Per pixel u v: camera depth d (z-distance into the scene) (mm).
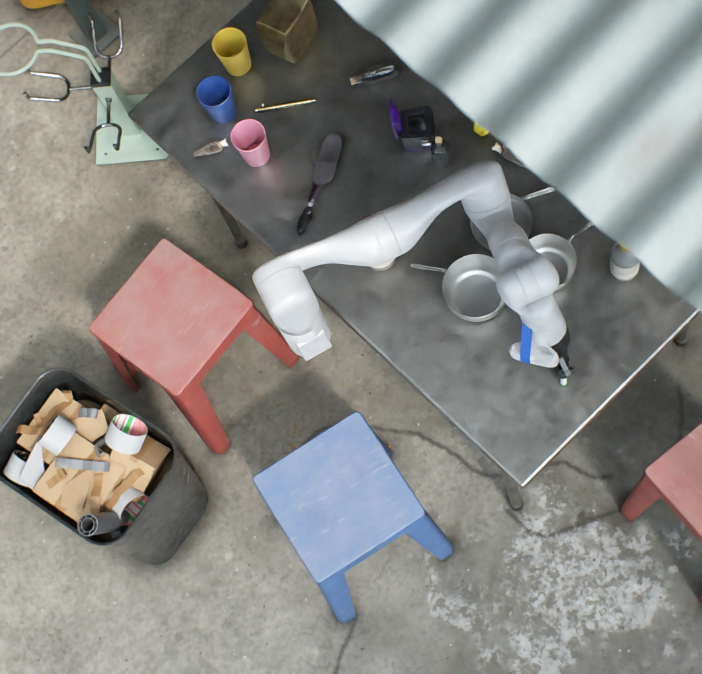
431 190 2815
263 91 3269
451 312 3057
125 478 3330
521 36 1379
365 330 3069
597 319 3013
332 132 3205
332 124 3223
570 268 3049
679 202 1307
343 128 3216
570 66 1356
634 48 1357
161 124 3276
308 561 3226
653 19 1355
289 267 2786
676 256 1312
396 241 2791
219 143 3226
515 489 3466
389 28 1404
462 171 2825
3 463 3411
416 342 3047
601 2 1377
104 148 4095
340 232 2804
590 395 2967
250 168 3216
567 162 1349
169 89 3300
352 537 3230
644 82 1348
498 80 1382
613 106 1354
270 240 3158
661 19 1357
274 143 3227
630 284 3026
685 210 1306
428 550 3494
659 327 2991
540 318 2638
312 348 3019
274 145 3225
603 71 1356
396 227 2786
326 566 3218
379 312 3077
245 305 3427
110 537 3431
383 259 2807
